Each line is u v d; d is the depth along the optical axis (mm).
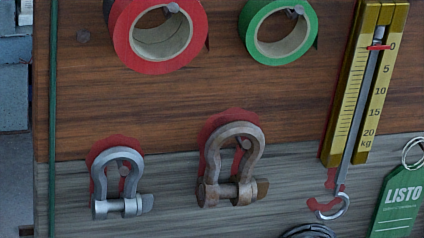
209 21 571
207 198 634
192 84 599
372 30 597
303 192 701
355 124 649
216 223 692
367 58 610
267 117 639
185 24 532
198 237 696
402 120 684
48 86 564
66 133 592
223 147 646
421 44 640
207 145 615
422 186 730
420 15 622
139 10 503
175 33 545
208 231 695
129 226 665
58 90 568
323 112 653
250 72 608
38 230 640
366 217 745
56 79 562
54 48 543
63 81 565
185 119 616
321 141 670
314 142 672
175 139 625
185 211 673
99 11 541
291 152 668
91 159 612
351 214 737
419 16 623
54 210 628
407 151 696
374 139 688
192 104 610
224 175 662
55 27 534
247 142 599
